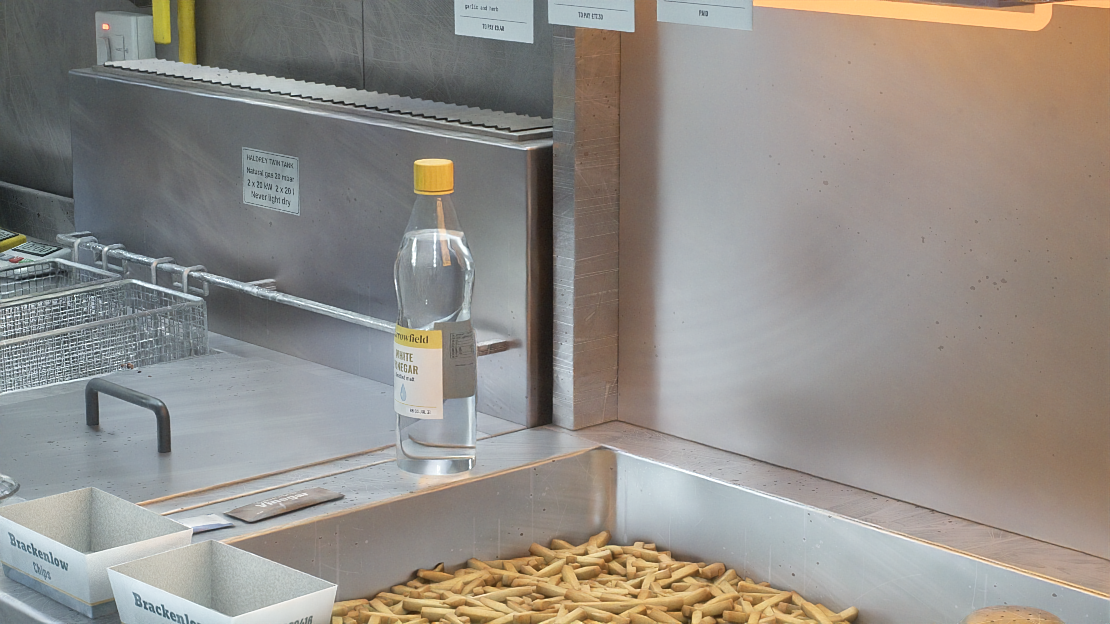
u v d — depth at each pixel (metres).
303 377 2.283
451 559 1.949
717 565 1.944
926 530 1.818
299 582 1.562
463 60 2.392
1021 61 1.740
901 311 1.863
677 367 2.067
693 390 2.056
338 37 2.546
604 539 2.015
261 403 2.185
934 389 1.849
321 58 2.575
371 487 1.929
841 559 1.855
